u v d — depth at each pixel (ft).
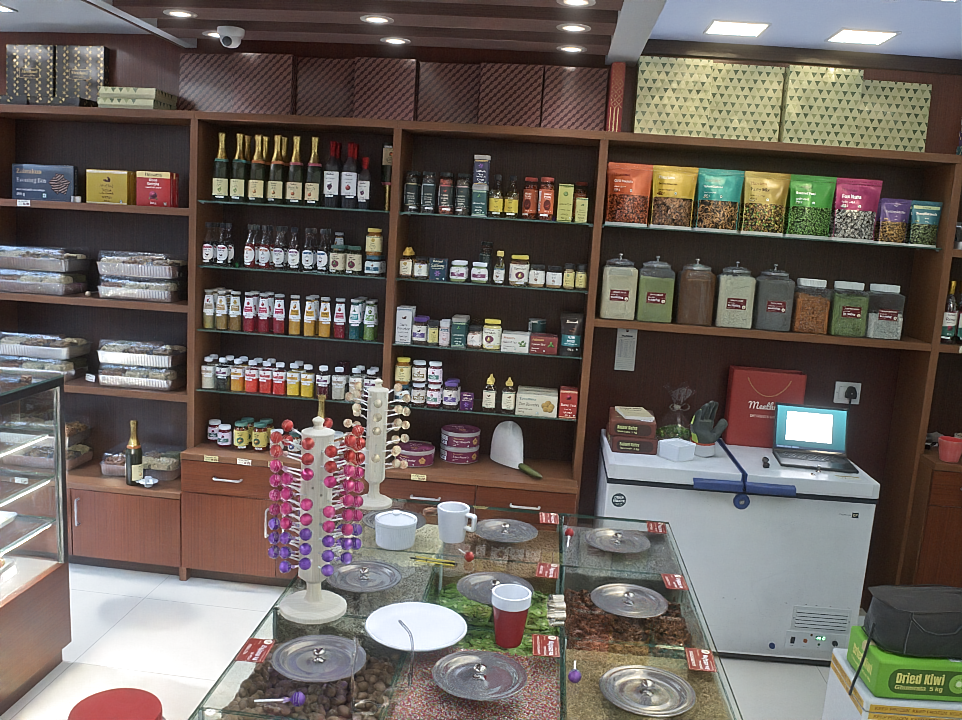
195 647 11.319
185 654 11.118
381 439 8.496
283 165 12.718
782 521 11.502
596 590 6.904
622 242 13.257
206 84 13.274
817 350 13.247
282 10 10.604
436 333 12.820
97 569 13.507
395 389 8.688
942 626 8.707
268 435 13.556
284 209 13.639
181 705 9.946
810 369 13.301
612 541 8.088
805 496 11.419
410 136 13.009
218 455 12.919
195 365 13.122
